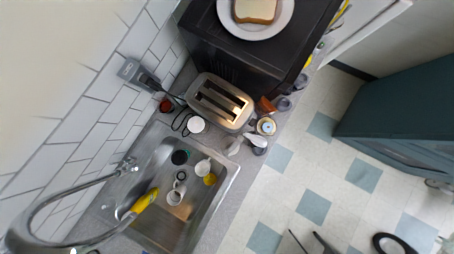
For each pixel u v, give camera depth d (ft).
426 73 3.442
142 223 2.070
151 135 2.060
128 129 1.782
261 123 2.027
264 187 4.821
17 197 1.145
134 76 1.264
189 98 1.462
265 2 1.127
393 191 4.772
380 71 4.599
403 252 4.059
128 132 1.822
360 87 4.981
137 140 2.063
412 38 3.559
